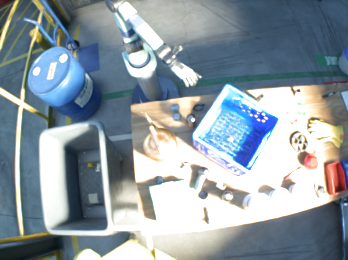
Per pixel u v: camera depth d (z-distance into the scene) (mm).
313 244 1872
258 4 2634
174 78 2440
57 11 2528
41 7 2157
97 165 2068
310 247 1868
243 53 2454
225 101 1342
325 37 2444
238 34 2524
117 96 2445
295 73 2345
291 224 1961
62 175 1842
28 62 1999
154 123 1428
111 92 2464
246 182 1294
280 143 1327
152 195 1265
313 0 2624
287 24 2524
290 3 2619
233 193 1285
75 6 2744
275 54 2423
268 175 1291
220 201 1281
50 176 1665
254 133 1360
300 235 1919
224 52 2474
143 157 1382
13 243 1438
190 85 1235
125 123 2361
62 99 1863
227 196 1151
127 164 2255
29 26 4462
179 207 1236
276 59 2406
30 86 1745
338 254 1789
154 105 1458
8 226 3298
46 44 3369
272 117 1131
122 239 2072
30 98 3896
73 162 2070
